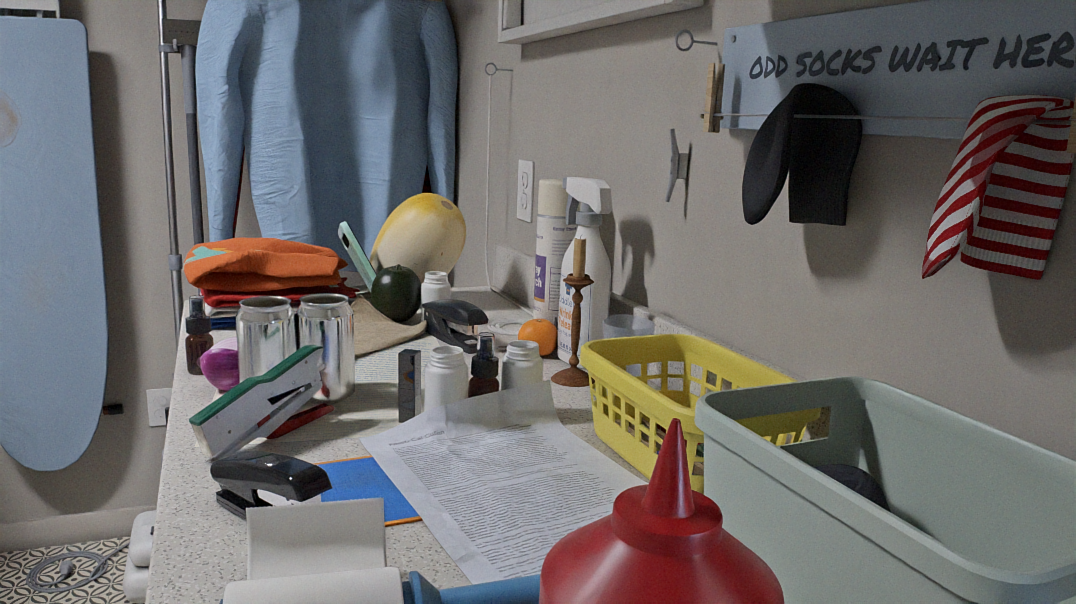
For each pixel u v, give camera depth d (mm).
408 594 455
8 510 2100
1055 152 504
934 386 634
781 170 667
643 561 229
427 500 668
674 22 962
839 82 691
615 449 785
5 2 1765
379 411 876
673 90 973
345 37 1701
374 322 1240
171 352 2183
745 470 530
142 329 2137
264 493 613
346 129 1754
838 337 734
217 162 1619
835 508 442
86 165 1906
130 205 2053
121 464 2197
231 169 1638
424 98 1805
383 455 754
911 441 605
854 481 579
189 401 878
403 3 1699
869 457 644
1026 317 554
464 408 824
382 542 561
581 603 228
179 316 2054
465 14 1733
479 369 836
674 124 976
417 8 1719
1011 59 534
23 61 1797
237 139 1630
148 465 2228
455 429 814
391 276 1226
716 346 838
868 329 698
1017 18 528
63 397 2010
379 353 1093
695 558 229
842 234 722
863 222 697
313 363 815
